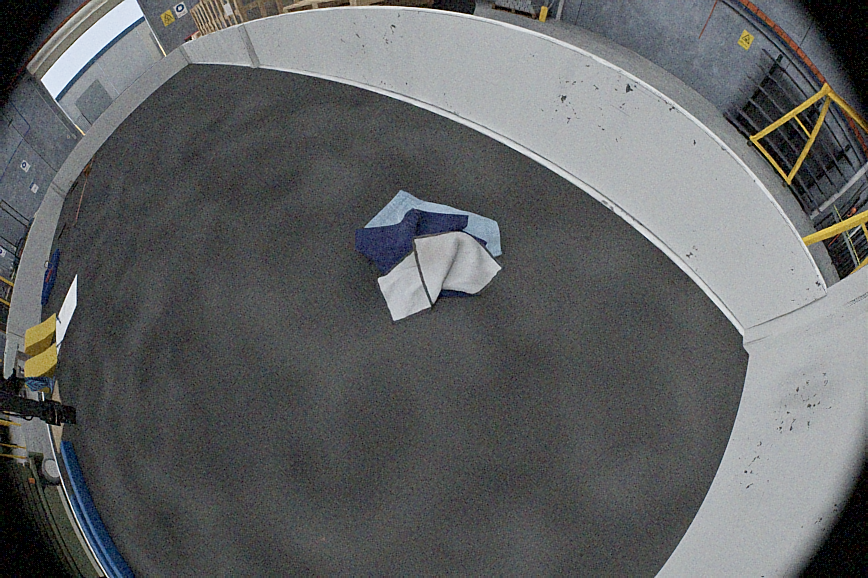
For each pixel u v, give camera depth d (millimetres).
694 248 363
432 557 248
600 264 407
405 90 576
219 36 766
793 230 155
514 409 329
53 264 450
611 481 275
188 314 385
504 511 274
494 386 342
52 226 617
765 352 270
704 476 244
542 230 432
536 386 339
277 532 253
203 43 919
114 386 316
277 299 394
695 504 225
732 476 198
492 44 349
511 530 261
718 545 119
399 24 402
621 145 350
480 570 236
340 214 452
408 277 379
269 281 406
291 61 710
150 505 224
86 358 332
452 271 387
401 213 437
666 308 373
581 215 445
